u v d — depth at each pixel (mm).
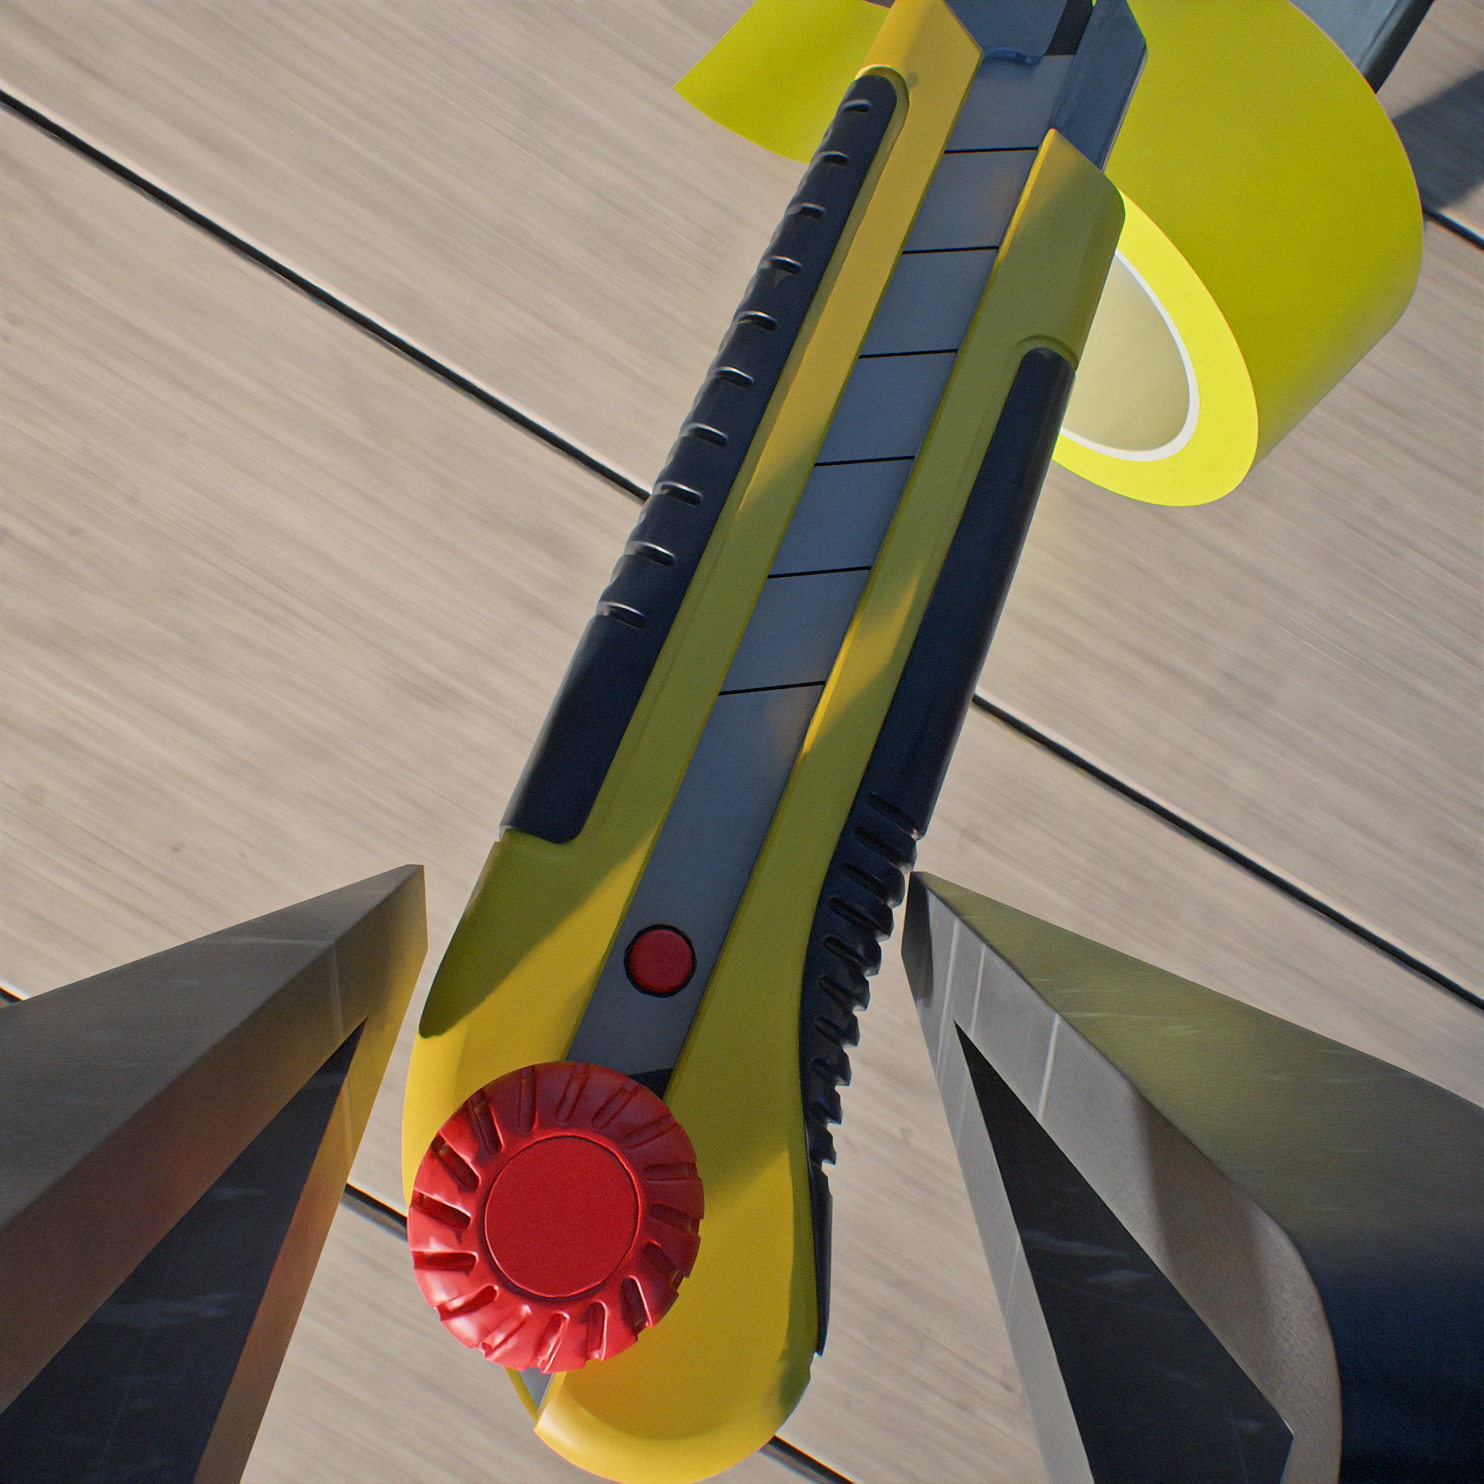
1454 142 338
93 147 304
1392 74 338
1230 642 320
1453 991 326
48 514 294
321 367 303
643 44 319
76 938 286
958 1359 298
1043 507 319
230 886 291
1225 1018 103
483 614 302
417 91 312
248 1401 106
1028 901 309
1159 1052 97
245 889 291
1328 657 323
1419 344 333
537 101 315
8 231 299
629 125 317
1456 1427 69
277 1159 116
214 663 295
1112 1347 108
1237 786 317
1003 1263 118
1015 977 113
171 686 293
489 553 303
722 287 315
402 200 309
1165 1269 87
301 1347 284
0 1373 72
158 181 304
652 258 314
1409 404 331
